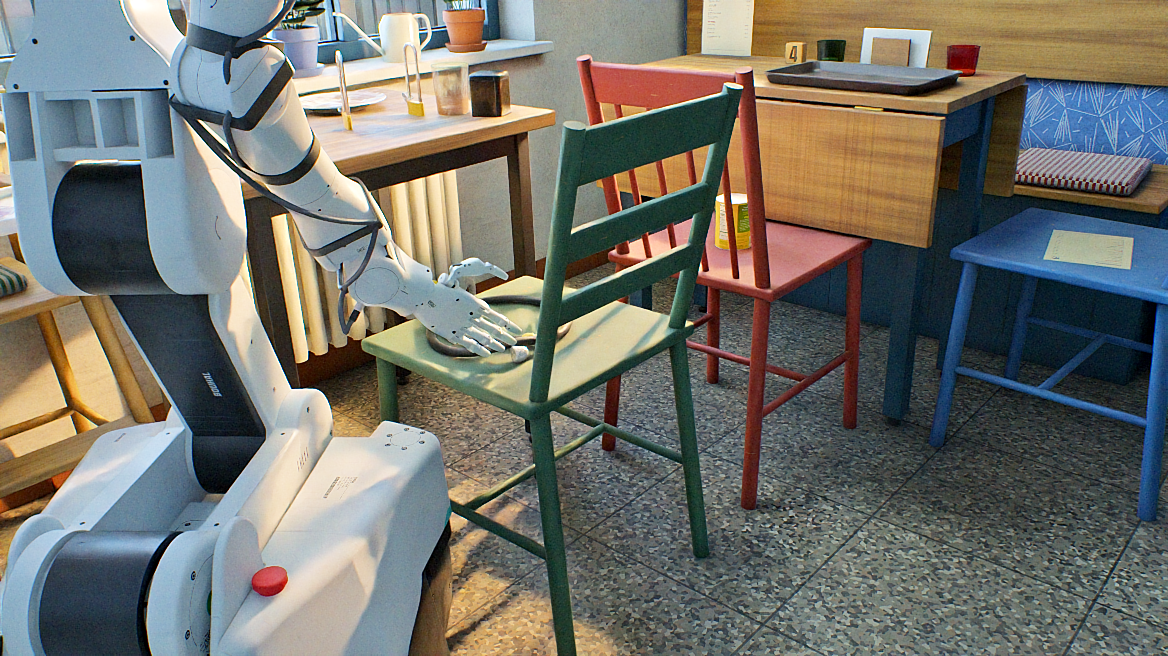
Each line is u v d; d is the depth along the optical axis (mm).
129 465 1239
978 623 1541
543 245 3013
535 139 2873
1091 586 1615
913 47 2132
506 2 2803
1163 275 1717
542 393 1334
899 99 1850
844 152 1933
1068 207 2249
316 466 1347
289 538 1186
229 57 924
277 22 944
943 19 2676
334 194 1137
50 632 993
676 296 1547
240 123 957
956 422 2156
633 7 3071
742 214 1908
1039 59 2541
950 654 1478
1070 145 2579
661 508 1879
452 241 2580
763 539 1772
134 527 1199
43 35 991
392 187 2387
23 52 997
